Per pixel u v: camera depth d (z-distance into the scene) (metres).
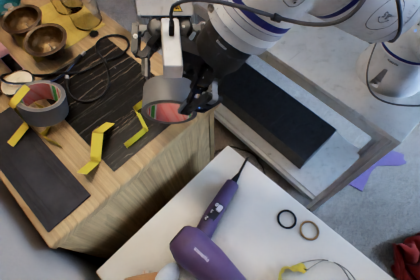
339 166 1.367
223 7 0.308
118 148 0.595
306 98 1.758
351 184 1.469
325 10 0.302
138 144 0.598
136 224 0.793
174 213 0.677
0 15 0.800
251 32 0.310
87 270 0.670
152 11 0.434
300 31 0.931
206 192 0.701
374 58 0.772
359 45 0.893
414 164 1.522
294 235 0.645
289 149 1.318
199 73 0.404
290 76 0.888
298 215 0.667
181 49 0.366
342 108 0.804
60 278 0.510
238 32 0.313
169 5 0.431
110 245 0.746
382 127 0.742
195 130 0.687
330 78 0.829
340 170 1.356
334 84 0.818
